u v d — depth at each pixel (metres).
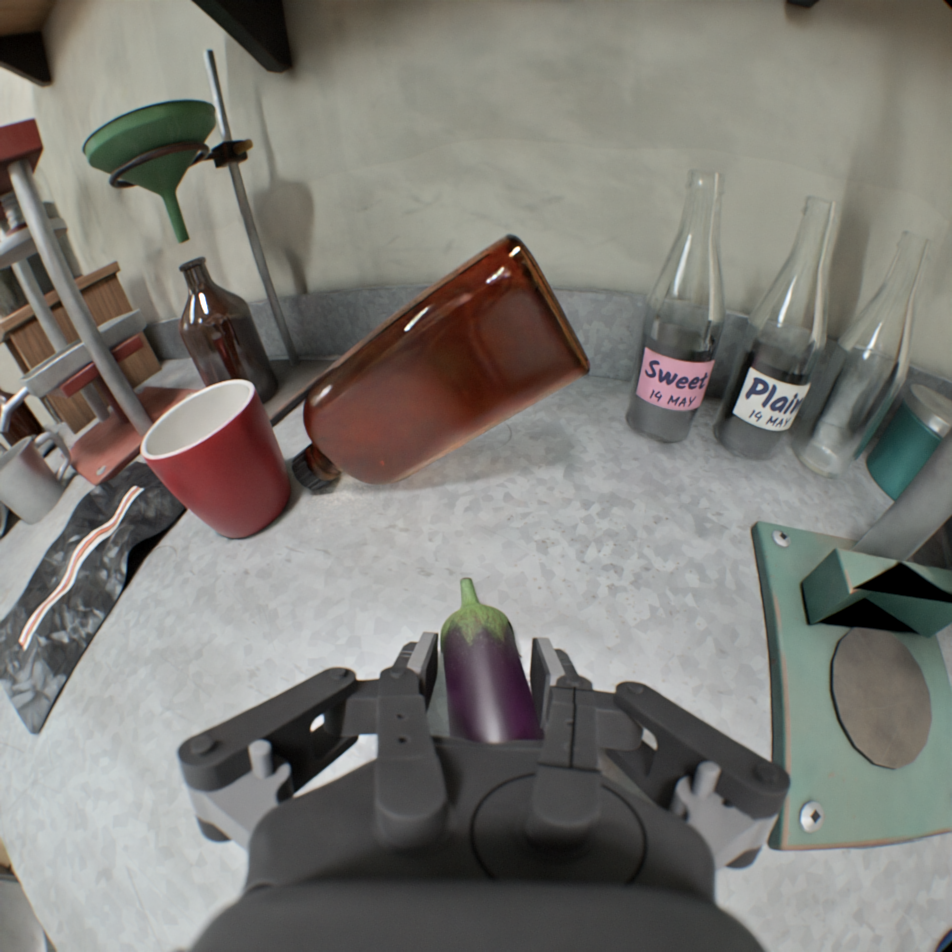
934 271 0.135
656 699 0.084
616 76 0.169
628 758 0.081
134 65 0.197
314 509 0.247
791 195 0.174
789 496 0.210
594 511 0.224
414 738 0.064
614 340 0.317
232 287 0.450
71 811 0.081
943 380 0.171
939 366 0.175
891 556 0.111
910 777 0.060
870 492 0.198
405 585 0.197
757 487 0.221
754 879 0.067
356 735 0.091
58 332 0.310
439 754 0.066
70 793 0.089
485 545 0.213
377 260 0.358
